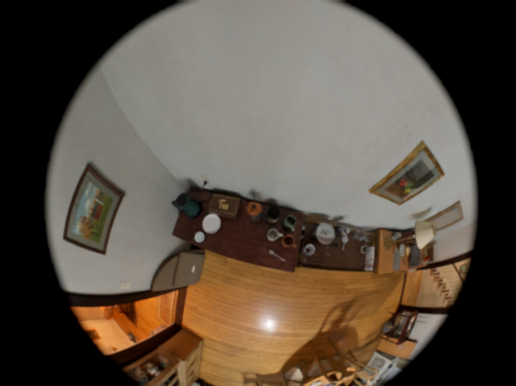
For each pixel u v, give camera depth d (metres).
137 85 0.186
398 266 0.729
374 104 0.192
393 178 0.383
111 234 0.413
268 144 0.505
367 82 0.144
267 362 0.932
